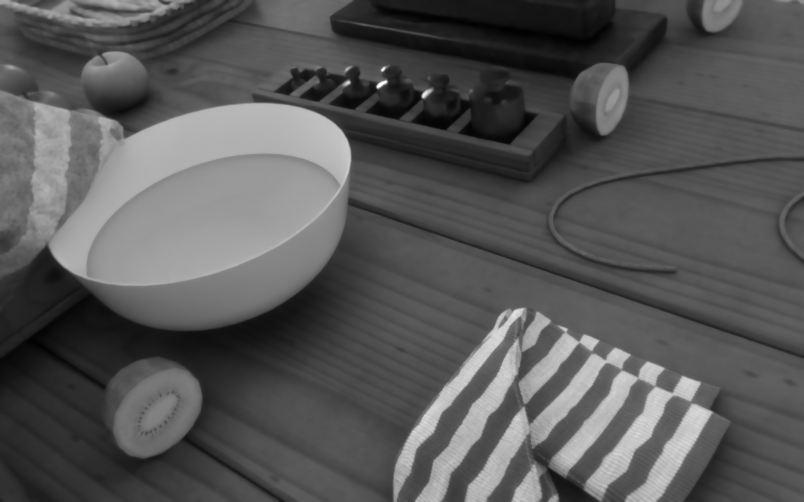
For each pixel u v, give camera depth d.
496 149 0.602
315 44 0.859
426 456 0.389
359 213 0.608
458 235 0.570
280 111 0.581
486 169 0.621
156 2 0.977
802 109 0.626
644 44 0.712
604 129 0.628
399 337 0.500
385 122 0.656
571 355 0.441
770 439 0.404
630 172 0.589
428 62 0.785
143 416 0.435
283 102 0.717
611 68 0.607
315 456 0.439
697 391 0.424
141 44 0.891
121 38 0.886
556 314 0.494
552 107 0.684
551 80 0.722
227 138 0.601
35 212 0.464
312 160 0.582
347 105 0.700
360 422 0.452
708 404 0.417
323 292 0.544
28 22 0.979
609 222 0.554
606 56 0.693
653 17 0.738
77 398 0.501
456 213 0.589
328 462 0.434
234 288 0.454
